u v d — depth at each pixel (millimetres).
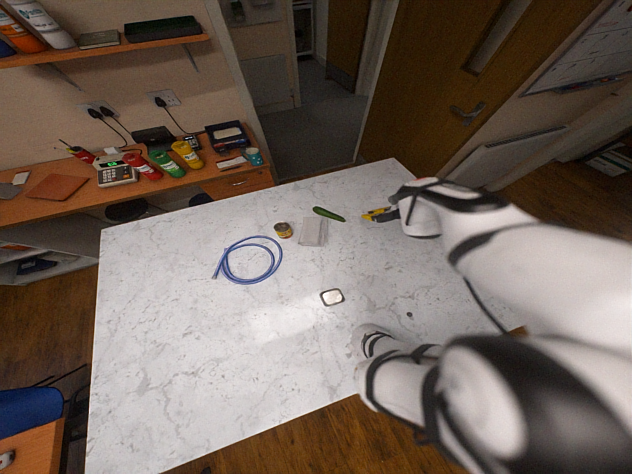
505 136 1139
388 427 1061
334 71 2988
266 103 2567
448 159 1062
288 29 1948
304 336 694
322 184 1065
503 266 166
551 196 1824
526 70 645
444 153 1046
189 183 1002
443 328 694
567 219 1692
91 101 943
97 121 1026
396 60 1087
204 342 694
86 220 1542
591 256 128
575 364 108
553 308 131
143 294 788
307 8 3096
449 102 915
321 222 888
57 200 953
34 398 832
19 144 1015
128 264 857
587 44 681
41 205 951
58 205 948
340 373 637
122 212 1308
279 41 2016
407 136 1238
